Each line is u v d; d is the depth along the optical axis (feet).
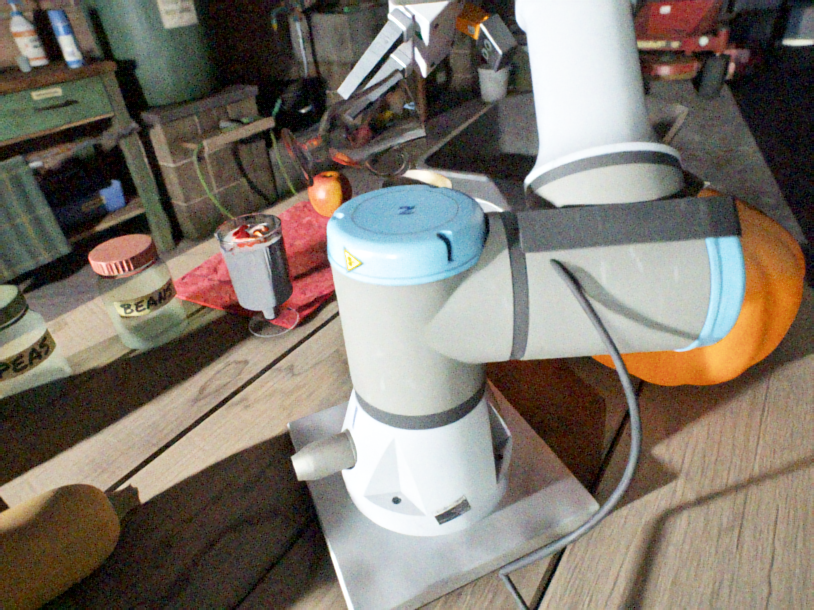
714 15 13.466
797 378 1.501
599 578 1.083
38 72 6.751
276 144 9.094
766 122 11.205
